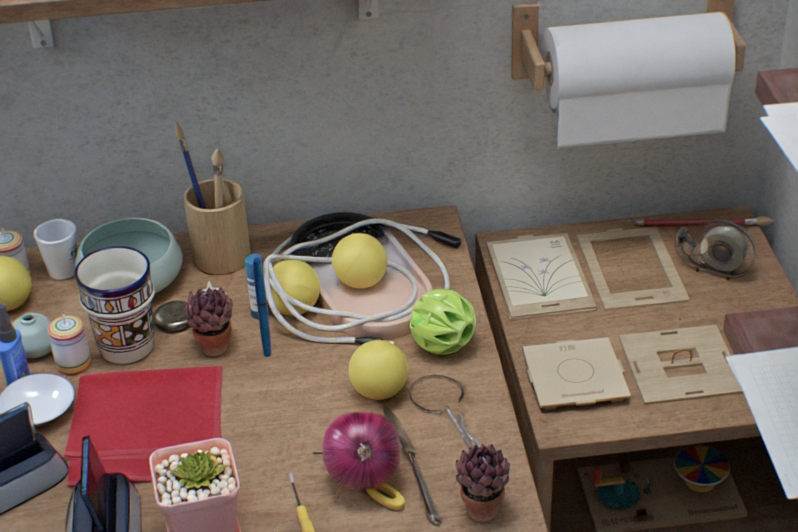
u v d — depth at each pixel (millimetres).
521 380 1726
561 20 1801
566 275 1868
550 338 1783
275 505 1512
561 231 1954
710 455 1862
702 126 1779
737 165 1972
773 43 1863
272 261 1759
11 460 1531
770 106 1181
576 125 1754
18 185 1841
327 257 1823
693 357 1749
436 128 1872
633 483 1869
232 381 1663
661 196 1987
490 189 1942
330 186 1905
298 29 1761
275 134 1846
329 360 1687
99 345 1682
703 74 1731
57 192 1855
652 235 1936
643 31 1724
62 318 1666
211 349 1686
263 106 1819
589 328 1796
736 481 1892
